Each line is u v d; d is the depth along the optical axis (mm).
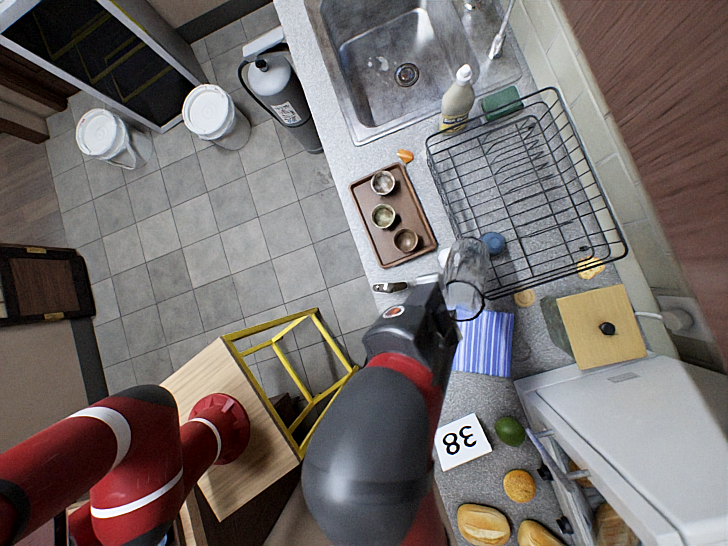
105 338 1976
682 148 158
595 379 599
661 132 166
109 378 1954
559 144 745
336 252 1748
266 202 1840
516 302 728
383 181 800
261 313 1803
